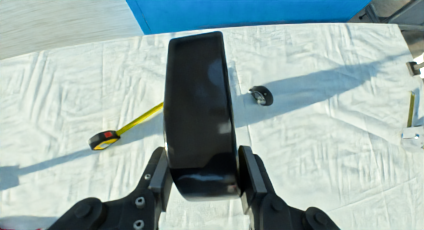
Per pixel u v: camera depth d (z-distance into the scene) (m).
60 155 0.357
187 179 0.072
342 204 0.384
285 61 0.464
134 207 0.053
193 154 0.069
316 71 0.465
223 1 0.493
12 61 0.398
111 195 0.349
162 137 0.387
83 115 0.383
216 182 0.073
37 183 0.338
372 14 1.459
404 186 0.408
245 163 0.085
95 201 0.053
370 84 0.474
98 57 0.420
